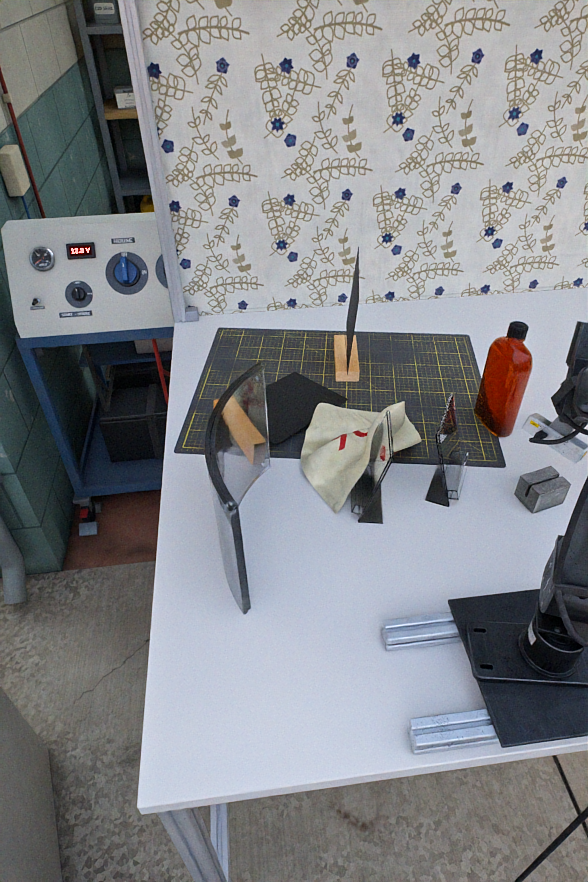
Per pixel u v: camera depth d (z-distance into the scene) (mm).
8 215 1698
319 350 1297
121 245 1497
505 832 1303
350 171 1250
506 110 1208
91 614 1743
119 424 1936
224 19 1048
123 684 1577
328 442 1027
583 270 1483
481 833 1302
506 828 1309
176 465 1021
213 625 781
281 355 1284
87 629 1705
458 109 1196
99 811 1346
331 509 937
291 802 1355
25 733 1299
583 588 583
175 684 719
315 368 1243
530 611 749
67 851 1288
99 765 1422
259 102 1142
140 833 1312
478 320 1394
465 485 974
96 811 1346
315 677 723
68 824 1327
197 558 866
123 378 2146
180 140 1169
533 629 664
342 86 1142
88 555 1911
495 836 1298
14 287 1484
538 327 1365
